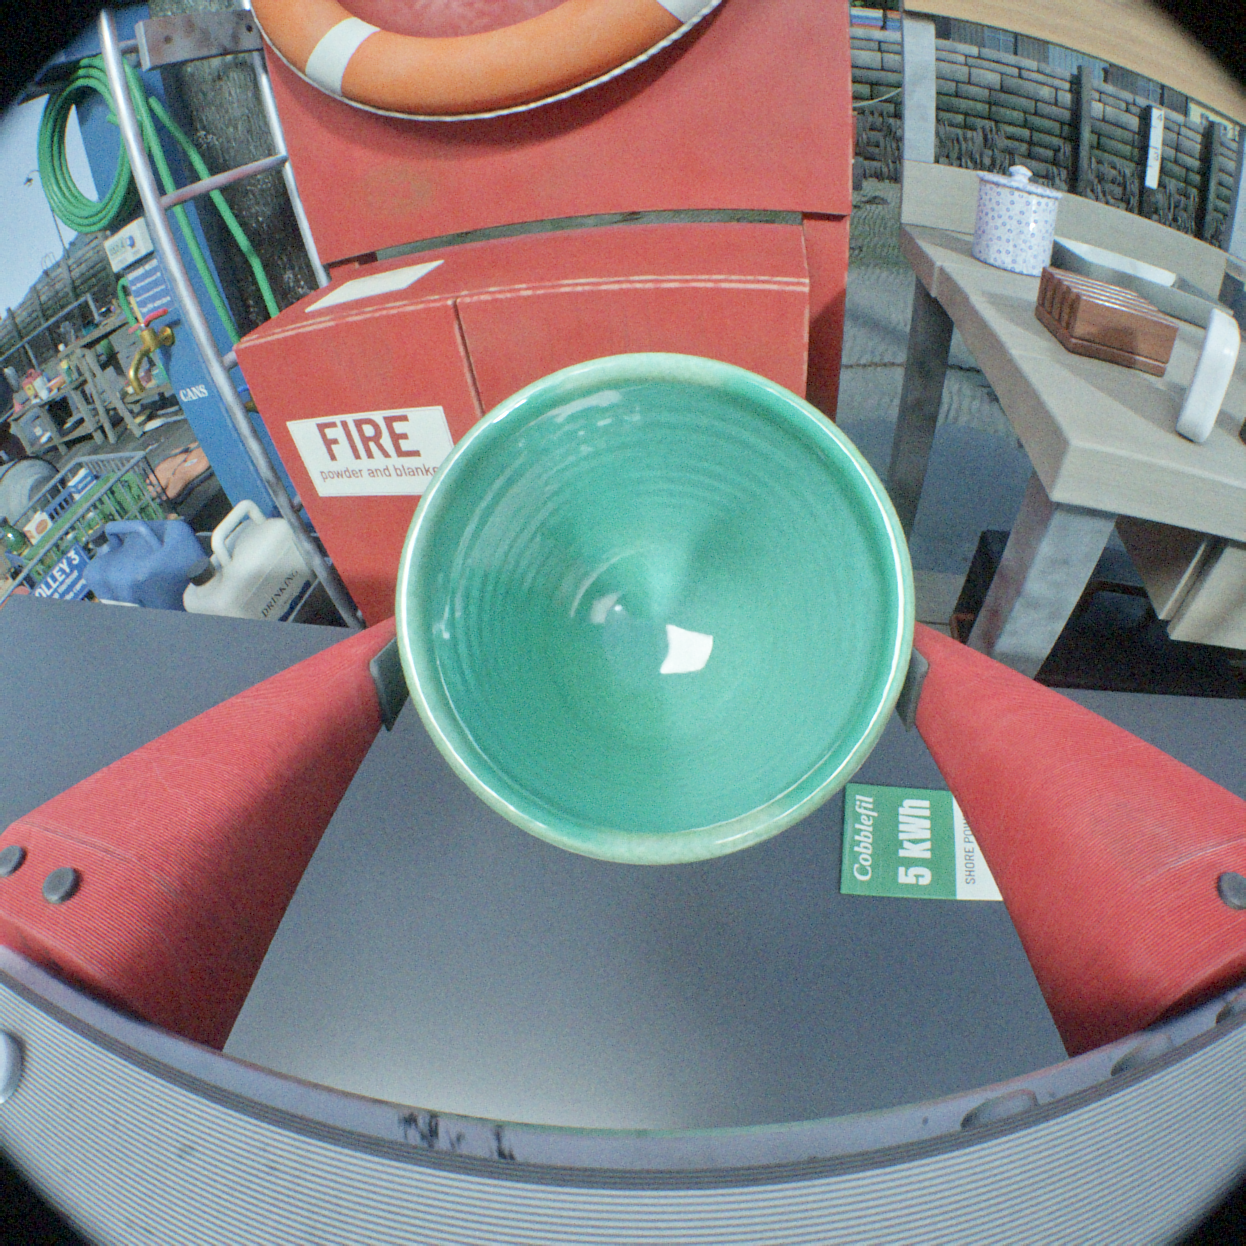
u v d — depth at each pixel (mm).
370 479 706
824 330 728
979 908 218
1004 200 414
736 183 590
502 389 578
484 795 85
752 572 158
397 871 259
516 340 532
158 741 60
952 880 227
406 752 304
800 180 568
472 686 104
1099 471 246
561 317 507
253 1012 209
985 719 68
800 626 136
